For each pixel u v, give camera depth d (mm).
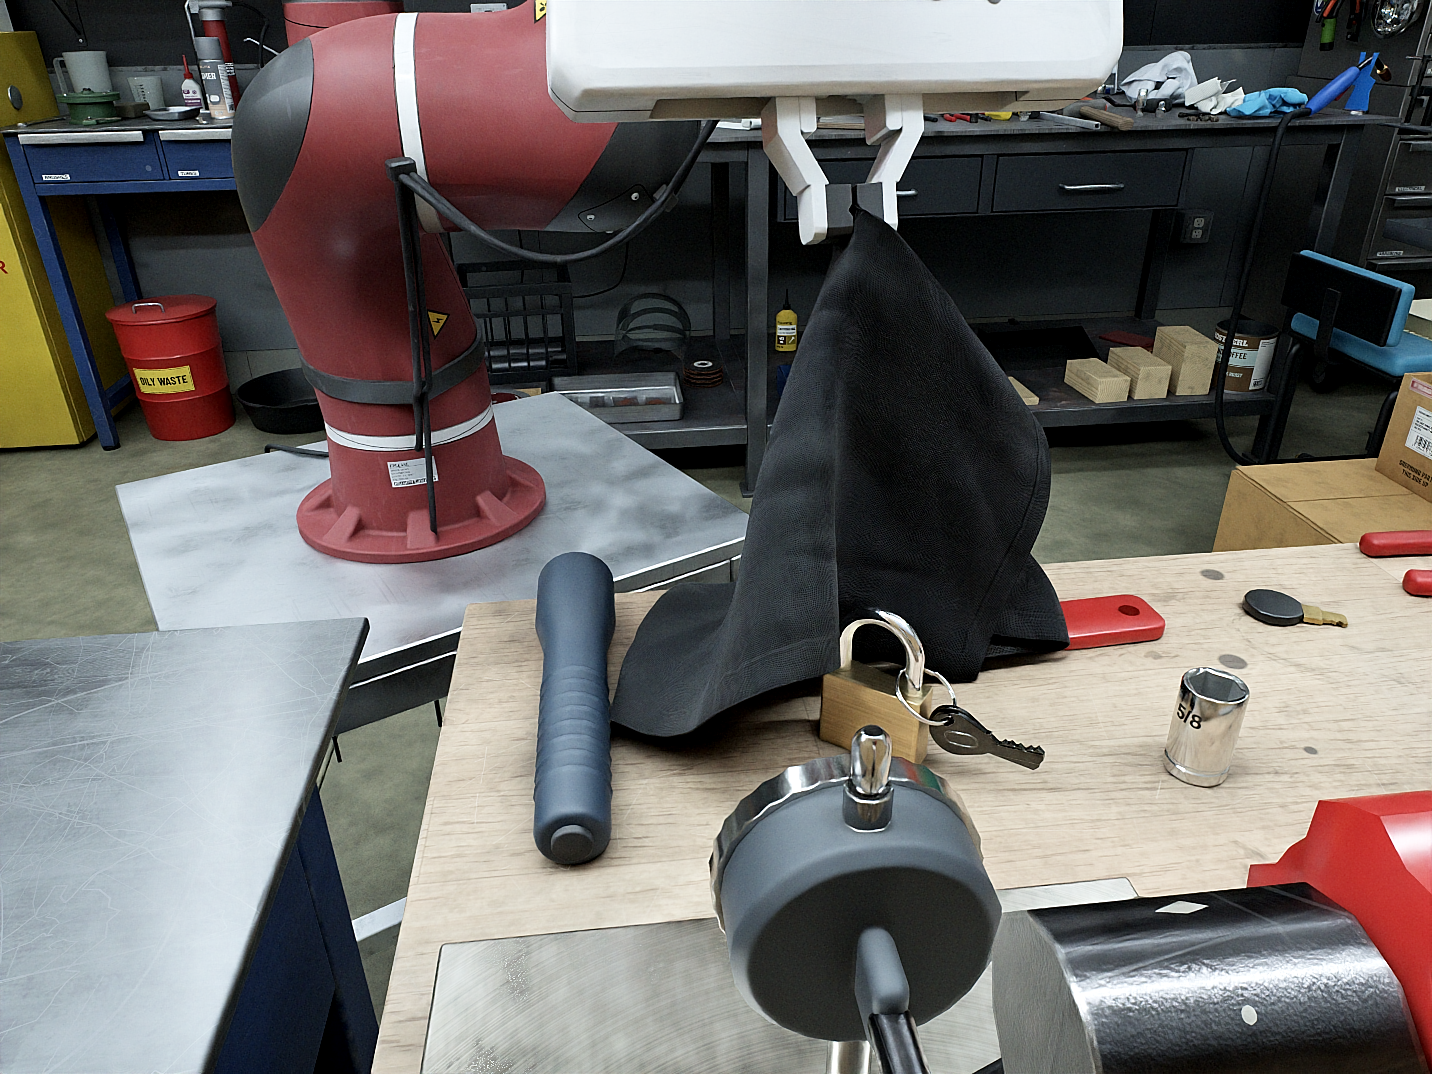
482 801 368
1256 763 381
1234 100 2492
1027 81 351
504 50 621
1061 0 349
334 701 424
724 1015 259
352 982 522
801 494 338
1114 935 77
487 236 612
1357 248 3039
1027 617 430
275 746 398
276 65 624
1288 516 1919
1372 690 420
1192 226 3501
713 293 3227
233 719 413
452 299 785
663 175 665
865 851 184
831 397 348
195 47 2812
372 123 613
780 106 342
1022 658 444
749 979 193
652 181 663
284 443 3064
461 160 629
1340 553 523
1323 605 479
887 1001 178
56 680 439
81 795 374
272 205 666
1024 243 3527
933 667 424
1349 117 2400
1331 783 370
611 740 398
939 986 200
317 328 742
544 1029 257
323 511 858
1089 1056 71
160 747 398
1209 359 2704
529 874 337
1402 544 515
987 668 437
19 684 437
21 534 2550
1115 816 357
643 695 399
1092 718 406
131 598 2262
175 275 3269
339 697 427
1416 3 2681
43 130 2604
